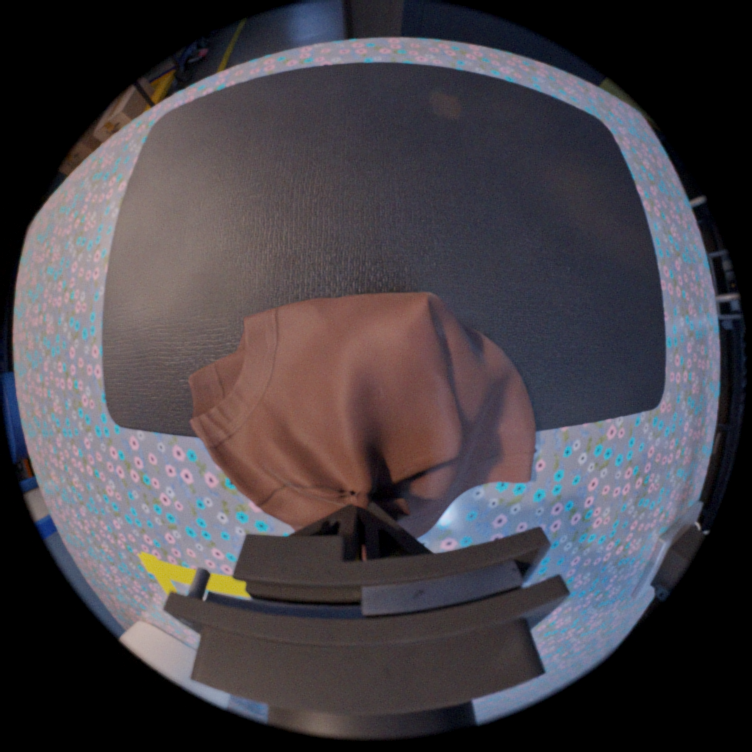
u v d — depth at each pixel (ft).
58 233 0.539
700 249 0.554
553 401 0.584
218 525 0.606
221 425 0.509
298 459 0.416
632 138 0.524
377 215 0.557
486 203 0.555
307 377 0.475
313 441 0.435
